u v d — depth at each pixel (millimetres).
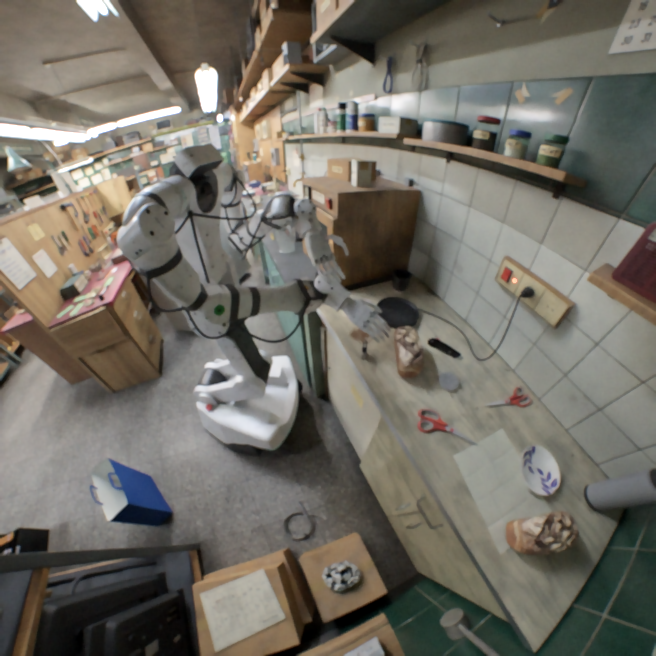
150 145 4253
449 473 513
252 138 3656
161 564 766
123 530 892
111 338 1289
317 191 937
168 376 1767
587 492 378
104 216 1908
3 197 1850
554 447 502
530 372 653
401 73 652
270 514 1083
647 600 158
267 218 695
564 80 278
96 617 360
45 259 1051
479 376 726
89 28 960
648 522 259
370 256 1046
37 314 944
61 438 1241
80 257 1460
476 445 557
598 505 340
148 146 4244
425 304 1005
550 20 237
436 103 605
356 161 787
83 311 1105
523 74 338
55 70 1256
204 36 1551
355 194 812
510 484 458
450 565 483
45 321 1002
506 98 405
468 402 661
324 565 740
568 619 220
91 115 2734
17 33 721
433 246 965
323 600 630
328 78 1077
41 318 972
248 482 1217
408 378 743
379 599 719
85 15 835
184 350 1977
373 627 247
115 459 1205
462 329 891
